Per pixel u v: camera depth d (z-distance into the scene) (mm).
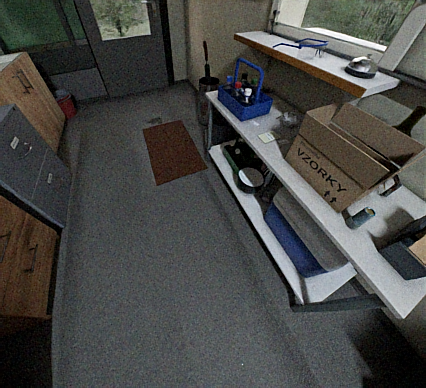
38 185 973
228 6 1254
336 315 786
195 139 1728
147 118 1999
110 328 771
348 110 568
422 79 478
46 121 1498
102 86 2247
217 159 1329
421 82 460
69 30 1742
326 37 675
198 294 868
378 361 659
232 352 713
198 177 1399
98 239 1064
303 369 664
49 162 1147
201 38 1822
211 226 1119
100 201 1254
